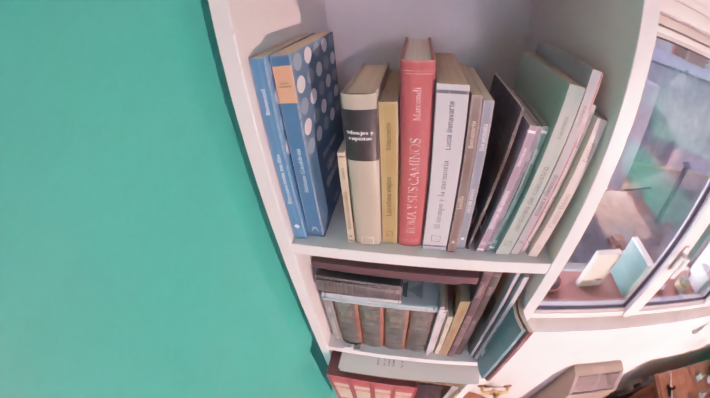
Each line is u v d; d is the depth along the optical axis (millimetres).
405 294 462
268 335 423
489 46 408
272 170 314
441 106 238
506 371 1177
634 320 829
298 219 361
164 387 208
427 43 298
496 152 283
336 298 474
